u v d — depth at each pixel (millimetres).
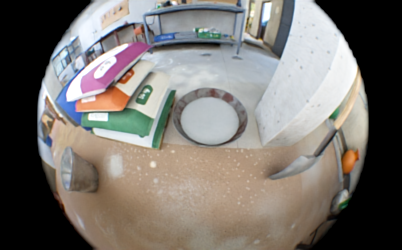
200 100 689
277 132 418
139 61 394
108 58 213
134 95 397
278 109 416
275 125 439
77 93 197
